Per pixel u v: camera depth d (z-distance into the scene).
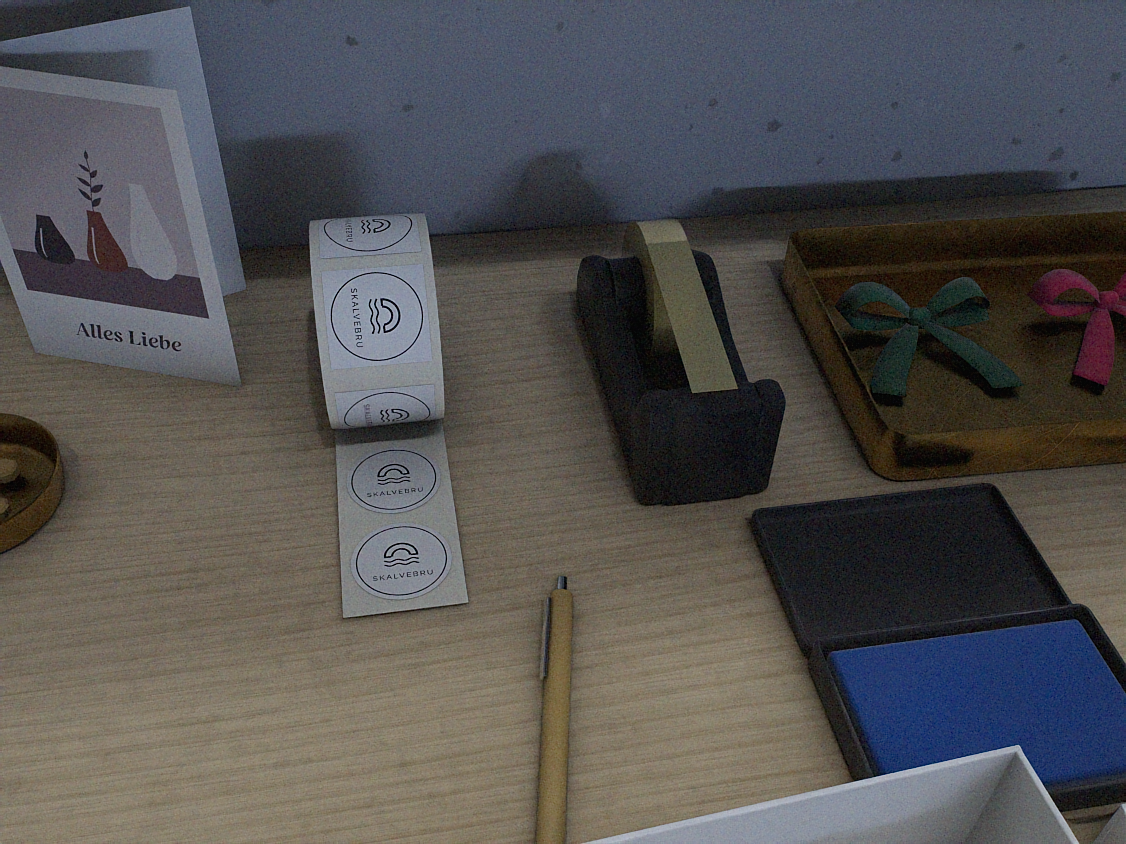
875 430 0.485
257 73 0.546
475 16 0.546
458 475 0.486
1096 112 0.651
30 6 0.507
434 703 0.402
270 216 0.600
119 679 0.405
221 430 0.502
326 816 0.369
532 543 0.459
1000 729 0.386
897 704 0.391
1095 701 0.395
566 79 0.577
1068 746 0.382
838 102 0.615
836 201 0.660
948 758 0.377
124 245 0.480
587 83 0.581
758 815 0.300
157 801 0.371
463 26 0.549
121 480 0.477
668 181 0.630
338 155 0.583
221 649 0.416
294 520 0.464
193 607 0.429
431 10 0.541
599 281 0.514
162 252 0.478
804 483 0.490
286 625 0.425
